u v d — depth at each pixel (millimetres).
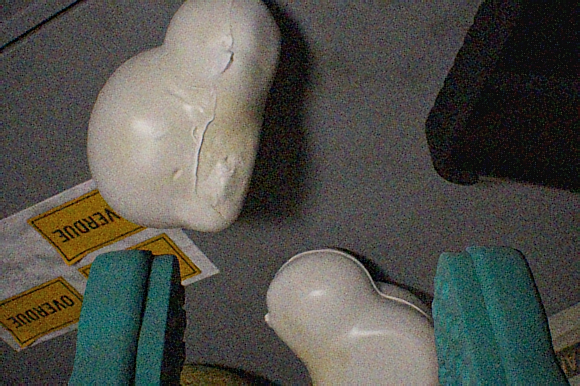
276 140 561
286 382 714
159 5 496
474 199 601
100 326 126
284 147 565
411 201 599
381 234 617
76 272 622
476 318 128
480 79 489
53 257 612
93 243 604
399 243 623
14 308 641
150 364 120
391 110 551
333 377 594
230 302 652
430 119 533
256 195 588
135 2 494
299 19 507
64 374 695
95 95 532
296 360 698
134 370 119
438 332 142
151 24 504
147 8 497
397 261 634
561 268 649
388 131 561
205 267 626
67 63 517
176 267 139
